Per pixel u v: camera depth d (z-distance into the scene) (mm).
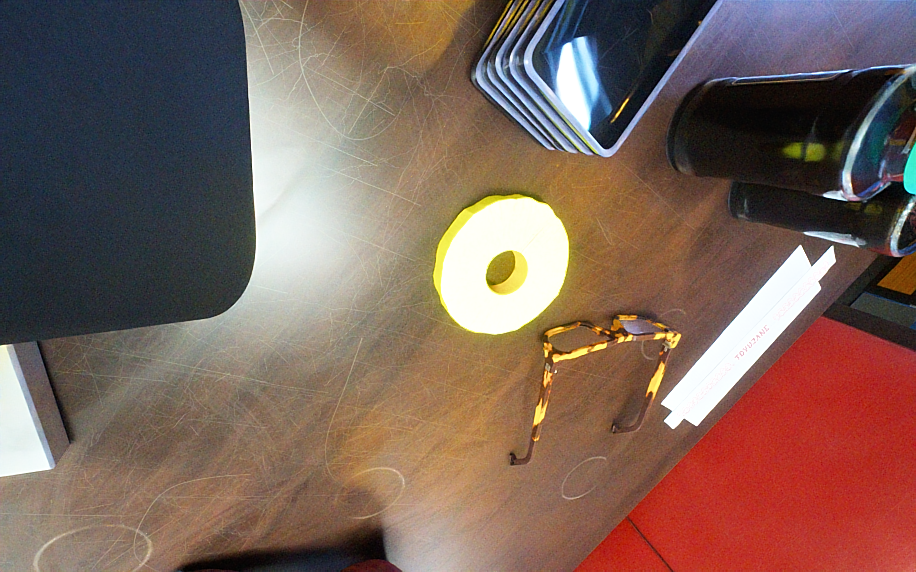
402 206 208
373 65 175
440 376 271
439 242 226
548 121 170
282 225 190
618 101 170
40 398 173
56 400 185
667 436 441
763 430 819
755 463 802
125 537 232
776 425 808
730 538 773
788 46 261
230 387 216
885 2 277
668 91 240
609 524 486
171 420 211
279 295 204
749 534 756
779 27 251
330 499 283
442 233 224
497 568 425
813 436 761
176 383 204
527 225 226
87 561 230
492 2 182
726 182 296
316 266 205
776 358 460
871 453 697
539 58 149
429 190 210
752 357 434
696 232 308
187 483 232
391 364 251
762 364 453
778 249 362
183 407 211
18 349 159
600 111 169
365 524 310
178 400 208
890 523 644
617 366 346
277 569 294
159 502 231
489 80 169
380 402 261
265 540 276
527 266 240
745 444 829
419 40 177
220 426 224
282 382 227
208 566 267
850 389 757
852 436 724
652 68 168
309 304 212
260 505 261
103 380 189
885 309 2062
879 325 794
